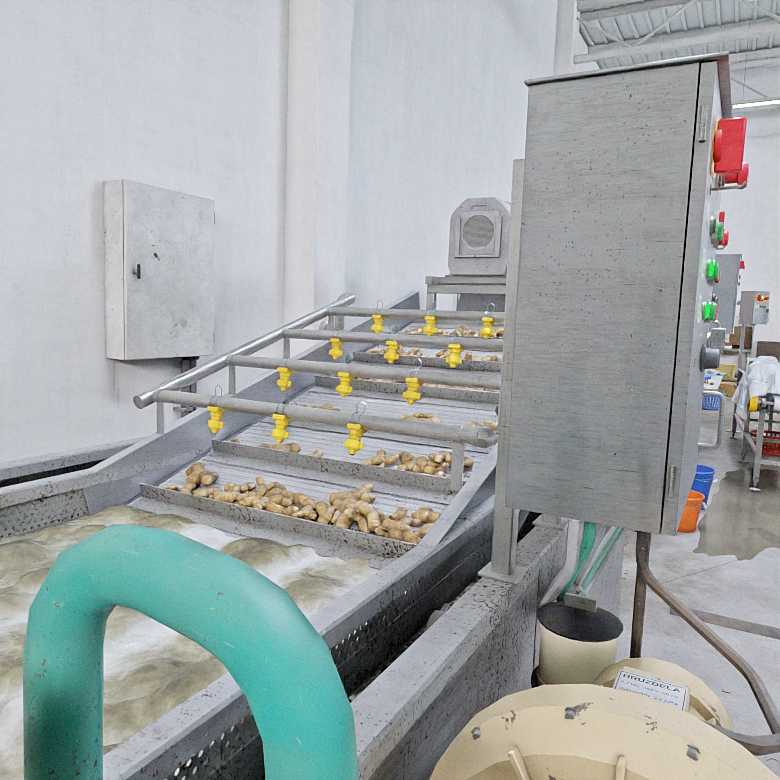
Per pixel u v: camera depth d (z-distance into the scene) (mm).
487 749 581
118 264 3172
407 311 2190
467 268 3030
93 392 3232
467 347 1821
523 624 1021
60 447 3099
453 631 786
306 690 316
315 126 4270
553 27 9517
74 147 3032
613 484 826
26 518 1387
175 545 367
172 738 592
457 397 1977
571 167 819
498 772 564
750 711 2038
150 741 586
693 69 746
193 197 3487
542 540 1122
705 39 8848
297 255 4421
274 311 4423
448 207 6791
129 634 963
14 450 2901
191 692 796
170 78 3487
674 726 532
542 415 862
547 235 840
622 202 794
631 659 841
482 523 1288
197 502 1513
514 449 885
